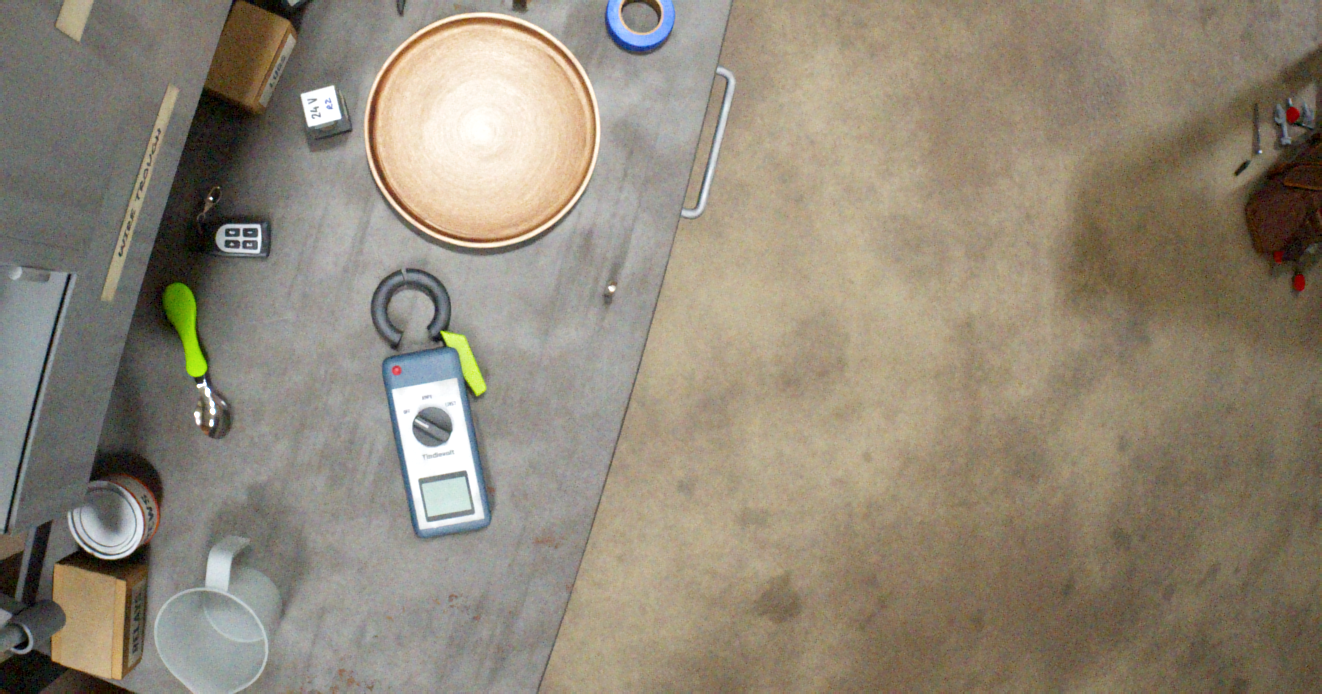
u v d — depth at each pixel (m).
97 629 0.789
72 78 0.406
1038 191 1.780
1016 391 1.714
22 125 0.372
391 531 0.866
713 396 1.720
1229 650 1.581
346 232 0.913
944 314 1.741
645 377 1.726
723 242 1.767
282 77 0.938
